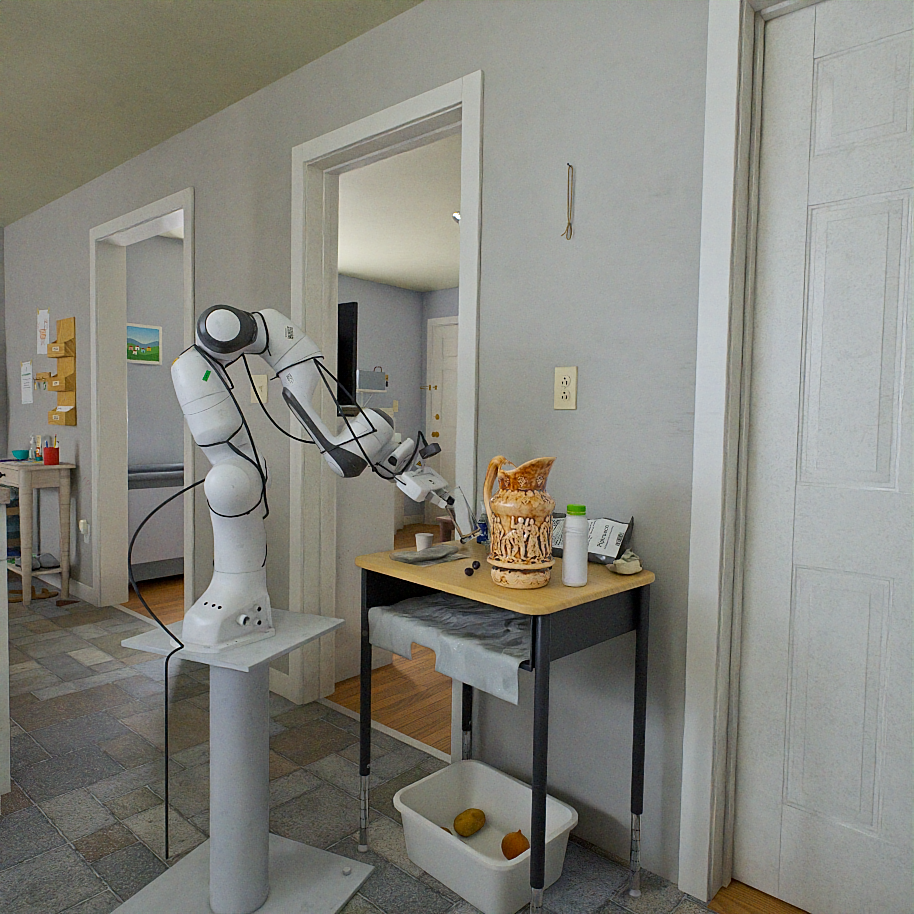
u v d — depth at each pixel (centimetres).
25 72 261.1
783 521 155.7
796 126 151.8
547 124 183.3
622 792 173.7
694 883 160.2
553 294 183.5
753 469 159.7
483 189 198.3
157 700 264.3
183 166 313.4
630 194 168.0
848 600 147.5
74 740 231.1
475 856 150.7
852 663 147.3
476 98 197.1
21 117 301.4
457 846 154.7
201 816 188.9
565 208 180.3
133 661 305.1
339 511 281.9
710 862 159.1
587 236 176.2
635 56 166.2
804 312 152.0
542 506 139.6
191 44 239.1
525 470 139.2
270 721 248.0
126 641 143.4
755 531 159.8
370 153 240.3
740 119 150.4
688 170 158.3
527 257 188.7
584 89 175.7
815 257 150.5
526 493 140.3
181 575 467.7
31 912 151.7
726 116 150.8
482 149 198.2
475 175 198.1
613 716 174.9
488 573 155.0
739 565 159.4
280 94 262.6
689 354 159.3
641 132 165.7
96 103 286.4
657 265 163.9
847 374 146.5
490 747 202.0
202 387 144.3
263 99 270.1
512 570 140.9
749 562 160.9
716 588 154.9
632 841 159.9
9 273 479.2
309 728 243.0
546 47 182.9
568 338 180.7
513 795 181.8
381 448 161.0
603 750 177.0
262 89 270.4
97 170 366.1
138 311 489.7
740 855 164.0
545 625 130.5
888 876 143.8
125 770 212.4
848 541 147.1
